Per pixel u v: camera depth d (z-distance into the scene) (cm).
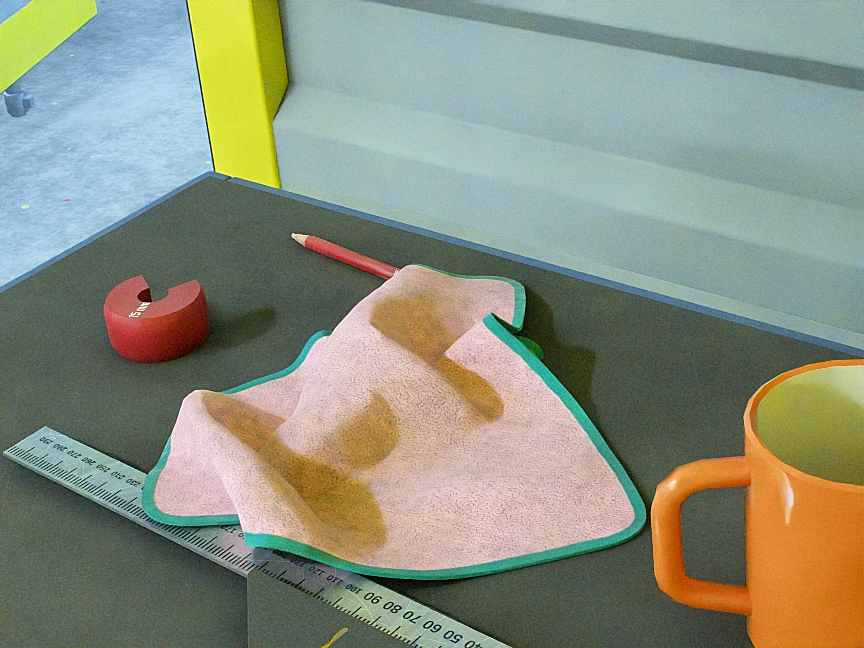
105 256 92.7
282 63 154.9
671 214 132.0
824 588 55.6
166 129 361.0
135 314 81.3
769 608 58.1
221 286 88.5
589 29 129.6
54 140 360.9
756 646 60.0
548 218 139.8
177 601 65.9
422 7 140.7
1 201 335.6
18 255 313.8
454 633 61.4
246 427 74.1
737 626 61.9
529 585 65.0
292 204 96.6
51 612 66.0
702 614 62.6
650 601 63.5
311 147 154.0
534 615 63.4
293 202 96.8
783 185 127.3
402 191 149.2
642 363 78.4
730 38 120.7
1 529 71.1
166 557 68.4
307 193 104.2
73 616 65.6
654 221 132.9
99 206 329.7
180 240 93.7
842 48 115.4
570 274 87.1
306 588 64.4
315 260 90.2
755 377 76.5
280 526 65.0
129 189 335.5
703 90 127.9
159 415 77.9
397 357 75.0
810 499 54.0
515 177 140.4
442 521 68.3
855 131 121.3
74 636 64.6
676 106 130.1
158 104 374.0
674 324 81.2
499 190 141.8
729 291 131.4
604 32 128.9
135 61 399.1
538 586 64.9
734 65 124.8
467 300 83.0
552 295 84.7
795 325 85.5
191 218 96.1
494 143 142.5
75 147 356.6
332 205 96.7
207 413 70.9
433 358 79.0
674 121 130.9
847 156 122.7
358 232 92.7
